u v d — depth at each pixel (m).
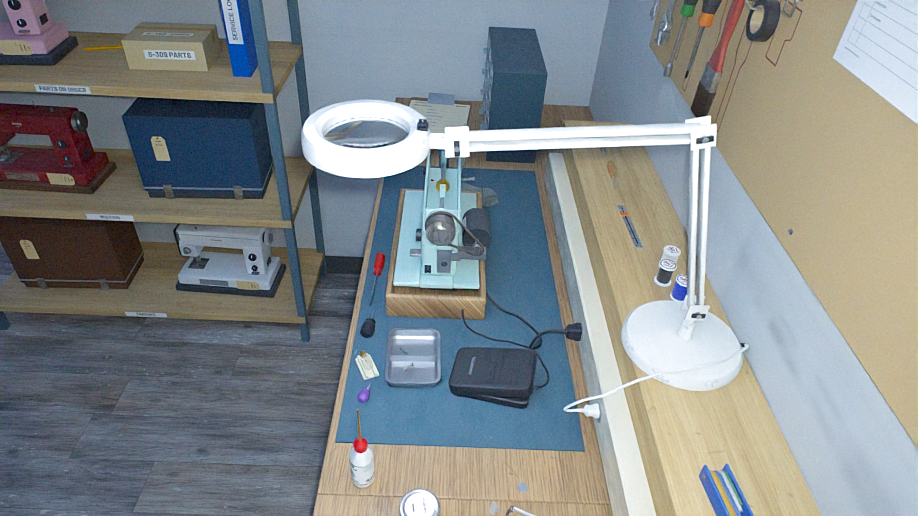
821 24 0.855
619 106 1.899
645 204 1.413
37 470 2.008
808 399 0.875
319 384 2.335
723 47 1.068
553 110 2.250
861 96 0.766
